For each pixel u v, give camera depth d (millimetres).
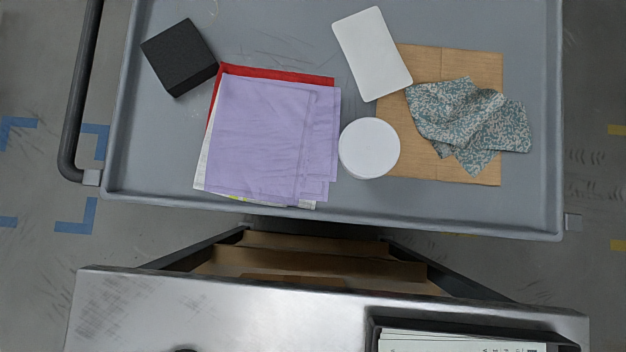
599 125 1325
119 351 371
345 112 442
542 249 1259
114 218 1250
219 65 429
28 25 1343
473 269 1246
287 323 378
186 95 441
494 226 422
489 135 422
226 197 425
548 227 419
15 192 1257
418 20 460
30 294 1211
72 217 1249
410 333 372
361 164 346
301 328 377
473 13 462
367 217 404
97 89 1313
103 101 1307
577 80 1347
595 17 1384
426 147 433
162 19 455
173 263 535
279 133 423
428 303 383
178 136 434
